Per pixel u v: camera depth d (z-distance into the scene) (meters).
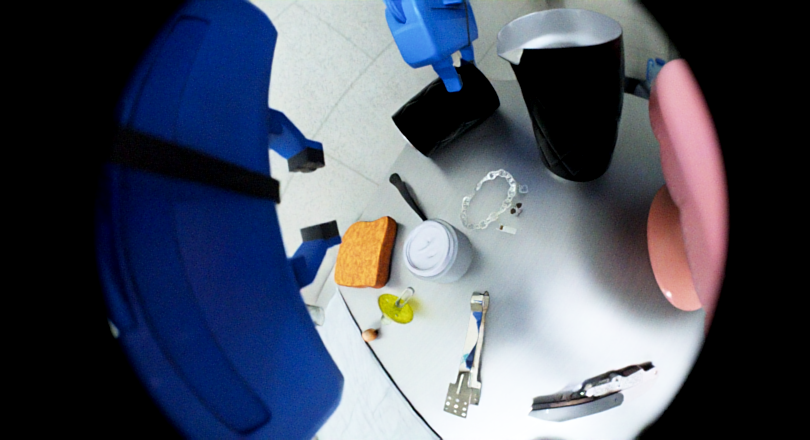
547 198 0.154
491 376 0.125
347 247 0.312
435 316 0.191
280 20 0.134
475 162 0.230
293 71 0.200
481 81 0.178
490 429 0.093
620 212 0.097
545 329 0.115
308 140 0.086
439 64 0.151
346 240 0.323
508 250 0.167
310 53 0.199
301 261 0.070
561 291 0.119
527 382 0.101
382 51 0.261
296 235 0.325
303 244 0.091
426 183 0.277
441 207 0.242
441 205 0.244
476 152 0.234
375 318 0.247
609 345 0.069
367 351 0.228
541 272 0.138
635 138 0.088
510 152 0.199
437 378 0.155
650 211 0.071
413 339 0.196
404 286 0.235
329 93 0.254
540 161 0.169
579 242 0.121
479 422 0.103
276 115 0.063
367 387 0.199
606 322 0.080
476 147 0.237
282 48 0.167
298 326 0.052
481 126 0.244
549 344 0.107
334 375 0.058
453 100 0.198
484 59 0.391
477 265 0.183
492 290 0.163
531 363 0.109
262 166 0.050
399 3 0.082
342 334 0.275
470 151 0.242
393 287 0.247
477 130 0.246
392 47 0.265
